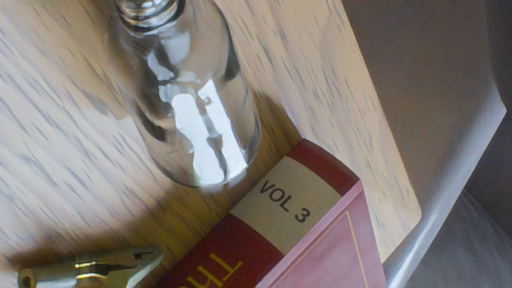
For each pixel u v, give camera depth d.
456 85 0.890
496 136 1.431
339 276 0.627
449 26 0.892
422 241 0.923
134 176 0.526
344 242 0.611
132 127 0.508
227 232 0.584
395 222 0.730
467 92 0.888
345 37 0.585
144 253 0.555
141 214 0.545
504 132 1.427
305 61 0.572
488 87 0.886
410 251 0.920
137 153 0.519
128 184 0.526
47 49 0.449
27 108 0.458
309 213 0.583
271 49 0.548
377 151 0.668
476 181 1.446
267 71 0.555
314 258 0.598
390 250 0.746
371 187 0.685
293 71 0.569
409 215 0.738
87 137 0.491
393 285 0.929
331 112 0.612
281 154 0.600
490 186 1.440
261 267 0.575
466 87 0.888
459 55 0.889
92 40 0.463
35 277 0.500
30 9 0.433
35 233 0.500
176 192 0.555
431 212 0.912
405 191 0.717
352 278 0.639
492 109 0.894
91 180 0.507
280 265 0.579
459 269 1.257
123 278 0.526
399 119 0.907
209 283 0.573
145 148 0.521
